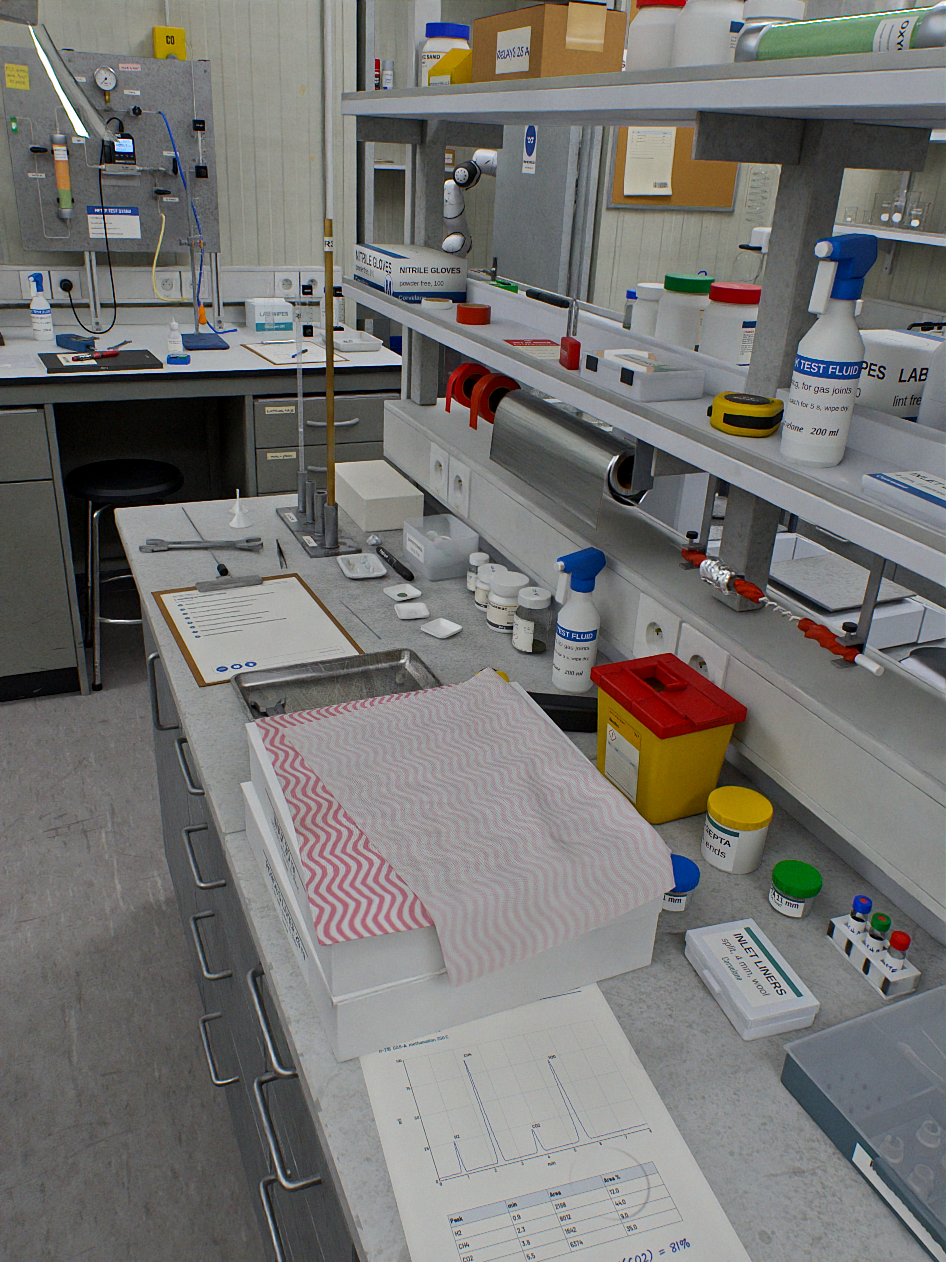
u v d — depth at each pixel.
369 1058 0.785
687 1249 0.660
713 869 1.015
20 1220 1.580
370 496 1.826
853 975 0.892
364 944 0.744
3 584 2.814
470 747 0.953
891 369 0.963
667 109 0.926
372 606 1.549
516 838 0.828
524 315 1.538
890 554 0.749
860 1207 0.693
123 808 2.550
